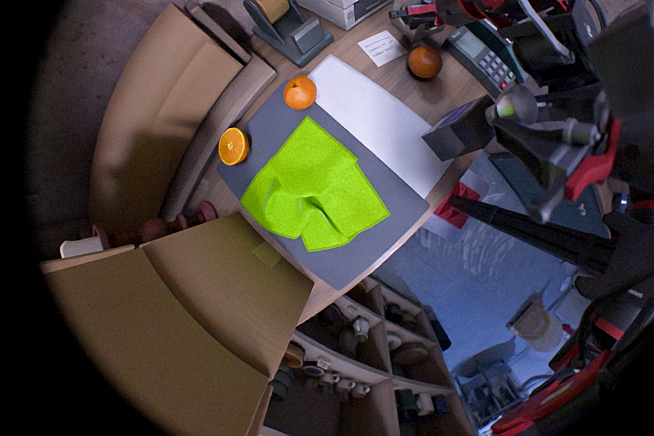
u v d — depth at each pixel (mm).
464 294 1155
